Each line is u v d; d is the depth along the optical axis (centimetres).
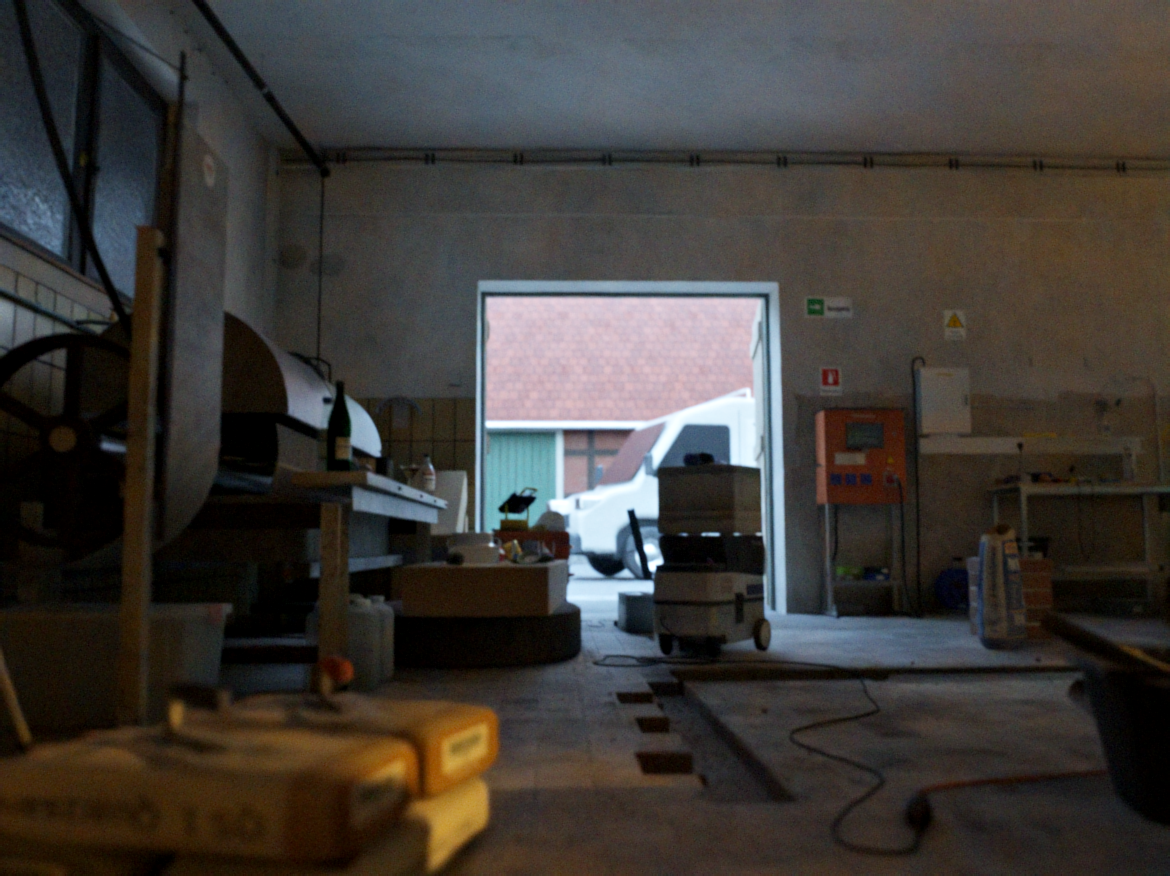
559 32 554.3
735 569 451.5
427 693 338.1
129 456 246.4
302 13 531.7
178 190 262.1
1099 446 714.8
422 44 566.4
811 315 718.6
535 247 718.2
